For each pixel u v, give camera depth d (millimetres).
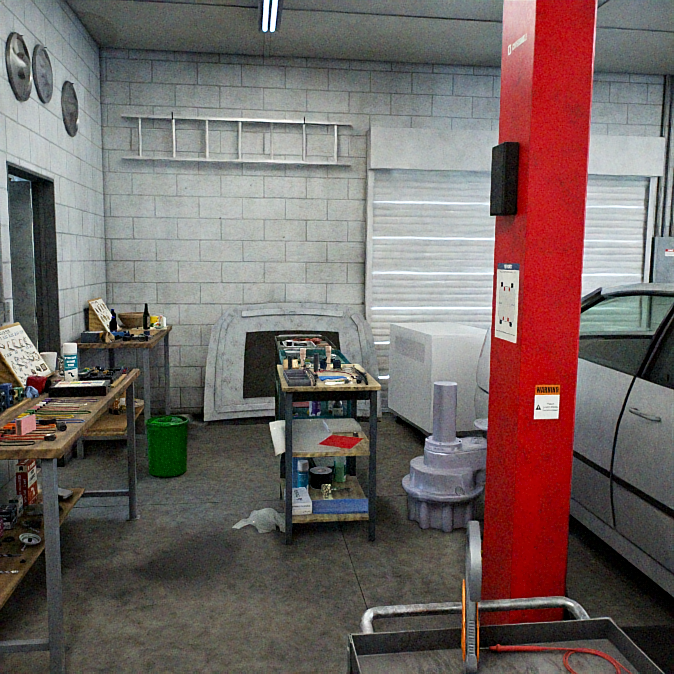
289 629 2704
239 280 6314
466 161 6257
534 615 2307
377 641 1173
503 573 2347
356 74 6228
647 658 1107
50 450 2204
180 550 3421
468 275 6551
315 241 6365
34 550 2985
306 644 2600
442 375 5244
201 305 6295
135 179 6084
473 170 6276
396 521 3828
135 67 5970
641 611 2871
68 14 4918
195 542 3519
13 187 4448
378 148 6137
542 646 1206
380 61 6242
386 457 5060
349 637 1157
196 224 6201
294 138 6223
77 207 5146
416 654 1178
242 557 3349
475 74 6371
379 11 4987
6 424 2510
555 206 2142
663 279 6761
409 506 3842
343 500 3734
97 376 3280
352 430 3896
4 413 2634
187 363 6343
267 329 6314
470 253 6540
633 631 2680
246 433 5709
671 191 6769
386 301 6480
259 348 6276
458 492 3671
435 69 6317
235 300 6331
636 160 6472
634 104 6610
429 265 6498
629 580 3149
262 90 6135
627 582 3129
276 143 6207
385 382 6542
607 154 6427
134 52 5954
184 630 2689
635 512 2789
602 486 3048
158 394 6343
